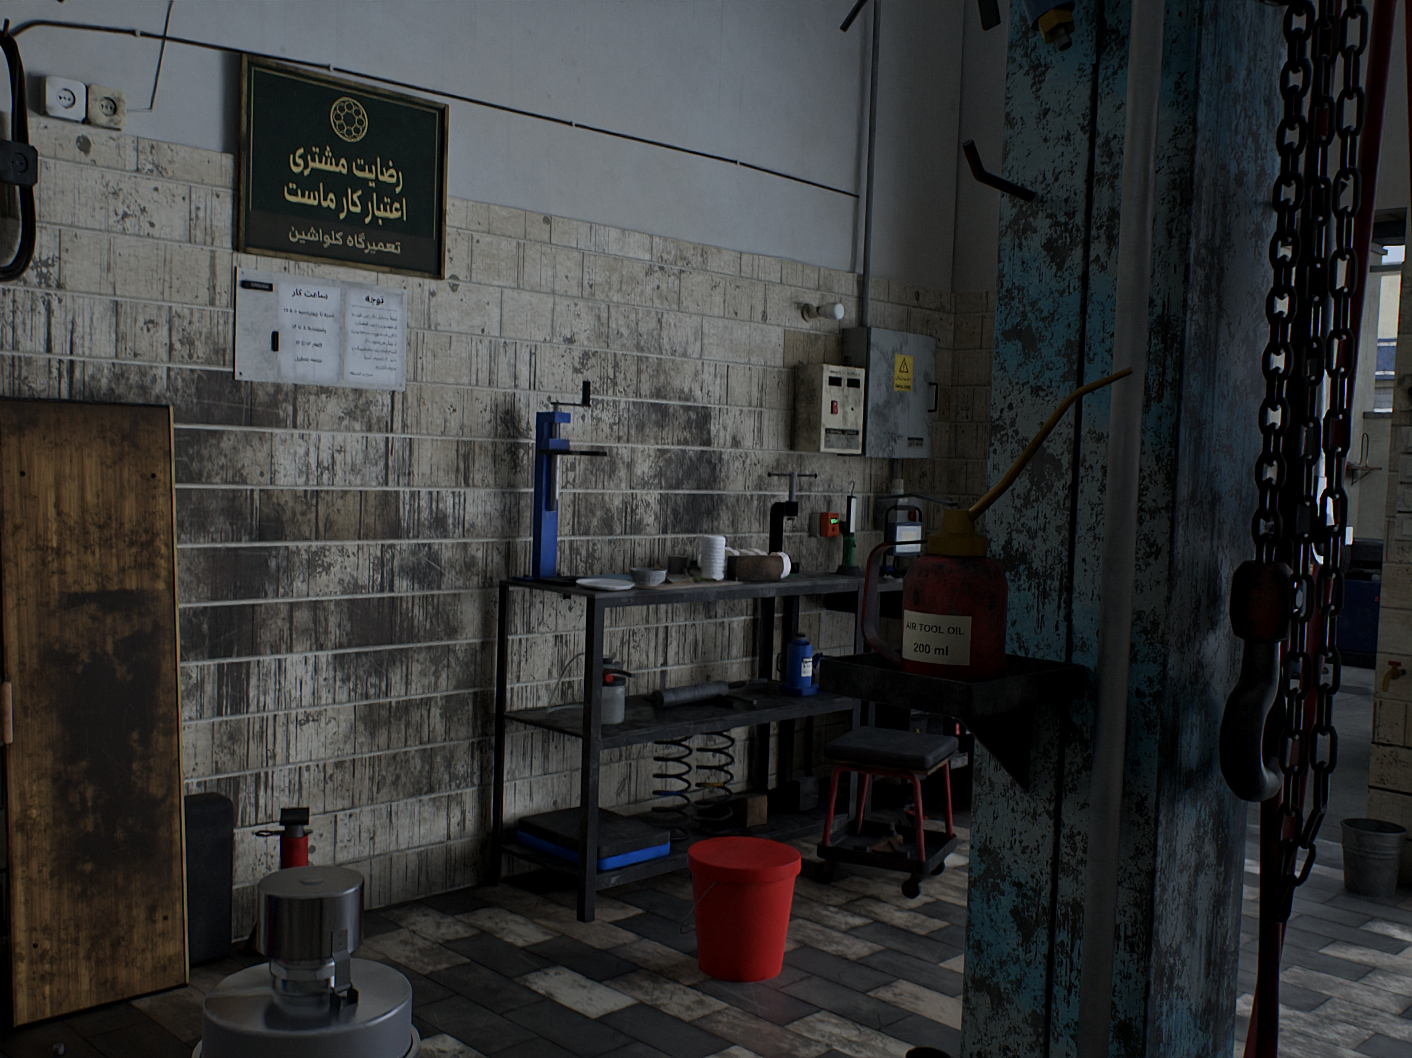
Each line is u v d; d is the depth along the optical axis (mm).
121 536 3063
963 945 3585
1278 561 902
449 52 3723
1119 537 854
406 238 3636
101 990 3000
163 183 3177
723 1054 2878
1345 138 853
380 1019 2091
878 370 4890
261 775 3447
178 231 3209
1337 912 3970
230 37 3288
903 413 5010
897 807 4643
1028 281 930
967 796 5210
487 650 3917
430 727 3796
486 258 3828
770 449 4708
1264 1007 953
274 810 3479
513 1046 2880
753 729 4739
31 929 2902
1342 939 3738
